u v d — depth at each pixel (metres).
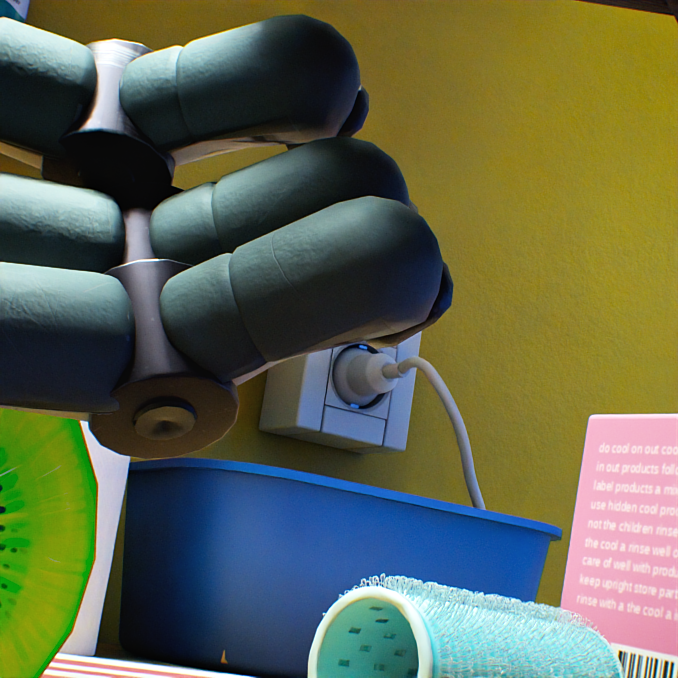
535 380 0.972
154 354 0.123
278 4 0.893
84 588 0.202
